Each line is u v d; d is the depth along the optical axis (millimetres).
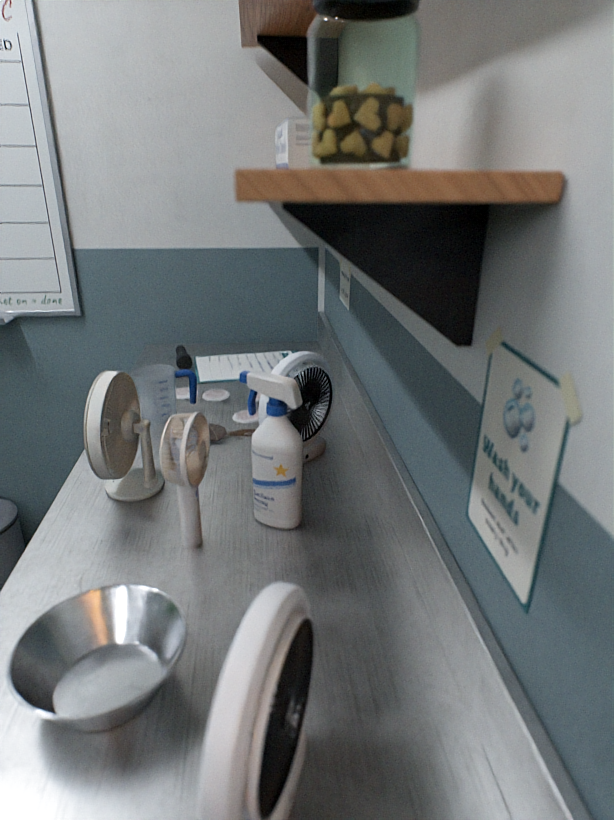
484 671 531
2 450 1896
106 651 644
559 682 434
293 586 466
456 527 651
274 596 434
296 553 817
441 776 517
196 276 1728
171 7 1451
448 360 660
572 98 392
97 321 1754
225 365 1588
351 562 799
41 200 1591
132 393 975
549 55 420
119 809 489
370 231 527
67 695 589
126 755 534
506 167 496
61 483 1966
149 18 1456
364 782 511
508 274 499
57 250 1648
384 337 981
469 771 521
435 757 534
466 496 616
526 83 456
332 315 1617
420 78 732
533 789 440
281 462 822
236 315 1788
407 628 684
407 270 545
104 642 652
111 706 578
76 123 1534
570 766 422
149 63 1495
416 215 525
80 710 573
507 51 487
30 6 1408
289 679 436
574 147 392
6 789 504
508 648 523
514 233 485
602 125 360
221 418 1260
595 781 390
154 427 1214
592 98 369
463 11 582
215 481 1005
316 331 1834
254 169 381
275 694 400
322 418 1081
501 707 495
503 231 506
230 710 366
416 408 798
